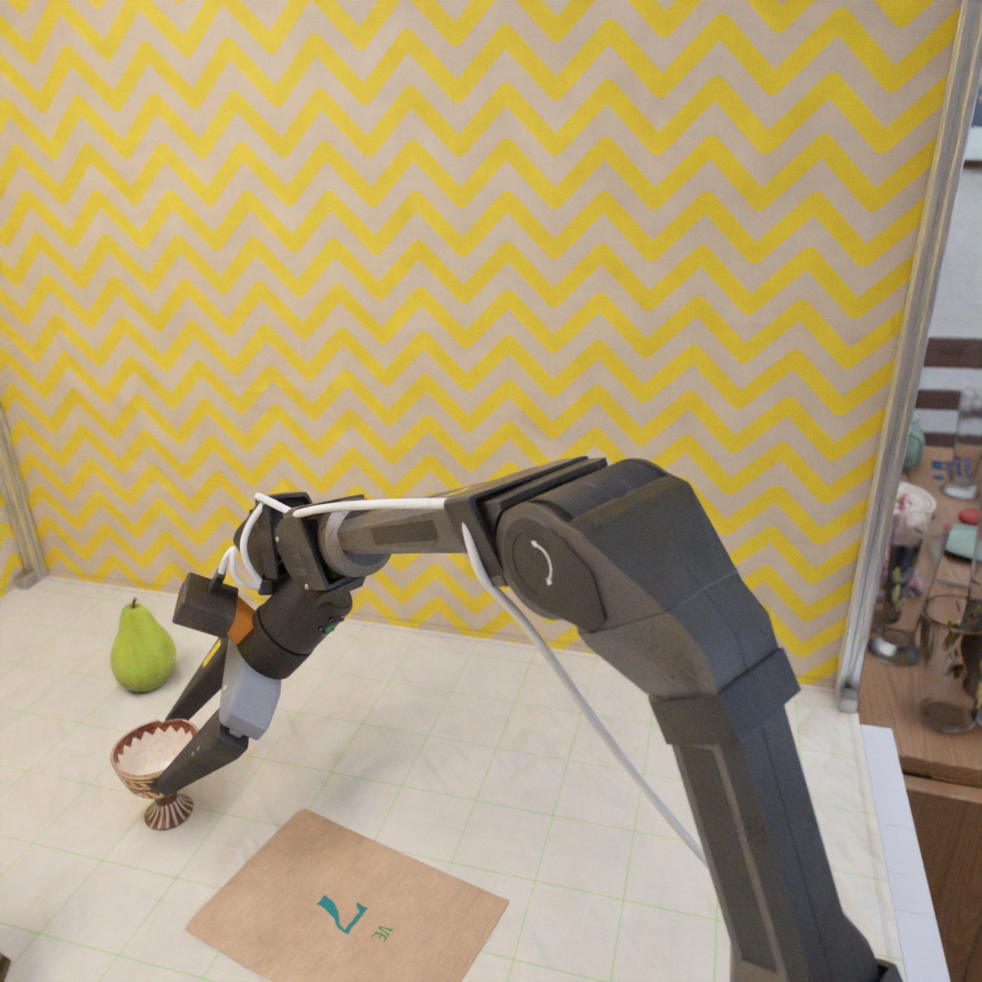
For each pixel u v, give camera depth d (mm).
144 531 1066
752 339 769
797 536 835
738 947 391
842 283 730
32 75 854
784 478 814
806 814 384
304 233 845
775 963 376
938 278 691
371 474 940
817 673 891
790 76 678
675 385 806
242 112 811
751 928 381
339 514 578
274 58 782
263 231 856
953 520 1608
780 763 376
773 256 736
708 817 380
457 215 796
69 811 753
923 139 671
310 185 823
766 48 674
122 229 899
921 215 692
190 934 637
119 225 898
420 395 883
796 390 777
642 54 700
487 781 777
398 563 980
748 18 669
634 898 659
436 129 769
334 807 751
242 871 687
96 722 864
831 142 689
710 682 354
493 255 802
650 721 850
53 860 703
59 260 936
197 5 781
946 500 1690
